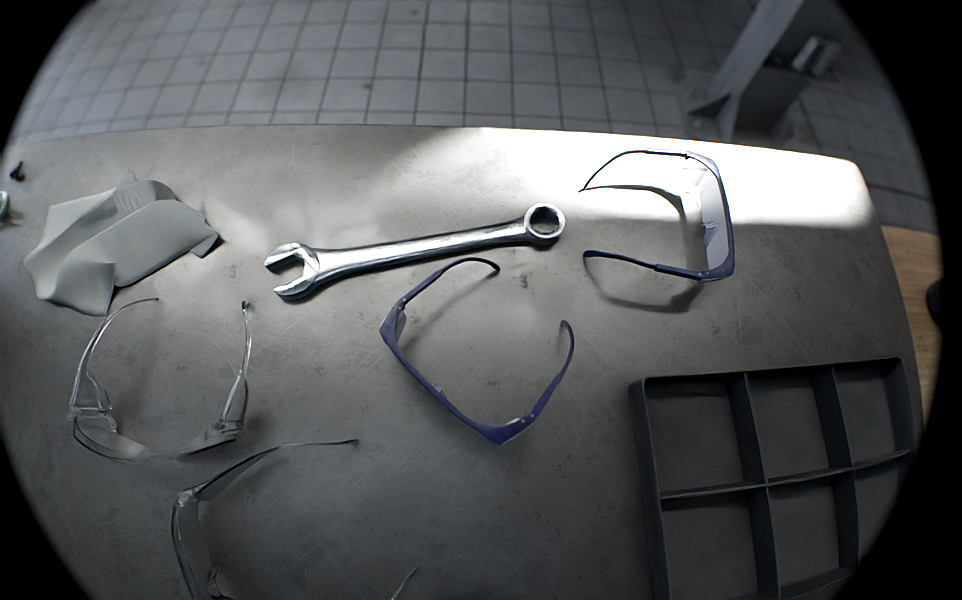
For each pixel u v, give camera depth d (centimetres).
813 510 33.8
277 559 32.6
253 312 40.5
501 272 42.3
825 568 31.7
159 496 34.1
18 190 46.1
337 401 37.5
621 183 46.5
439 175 46.5
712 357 39.3
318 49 180.3
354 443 36.2
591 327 40.3
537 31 185.6
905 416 34.5
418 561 32.9
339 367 38.6
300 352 39.1
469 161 47.3
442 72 174.6
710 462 35.5
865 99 180.2
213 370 38.3
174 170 46.7
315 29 185.4
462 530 33.8
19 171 46.3
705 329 40.4
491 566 32.8
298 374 38.3
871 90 183.7
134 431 36.0
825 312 41.2
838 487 33.7
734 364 39.1
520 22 187.9
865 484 34.3
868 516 33.2
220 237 43.4
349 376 38.3
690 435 36.4
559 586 32.3
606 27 188.2
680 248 43.6
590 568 32.8
